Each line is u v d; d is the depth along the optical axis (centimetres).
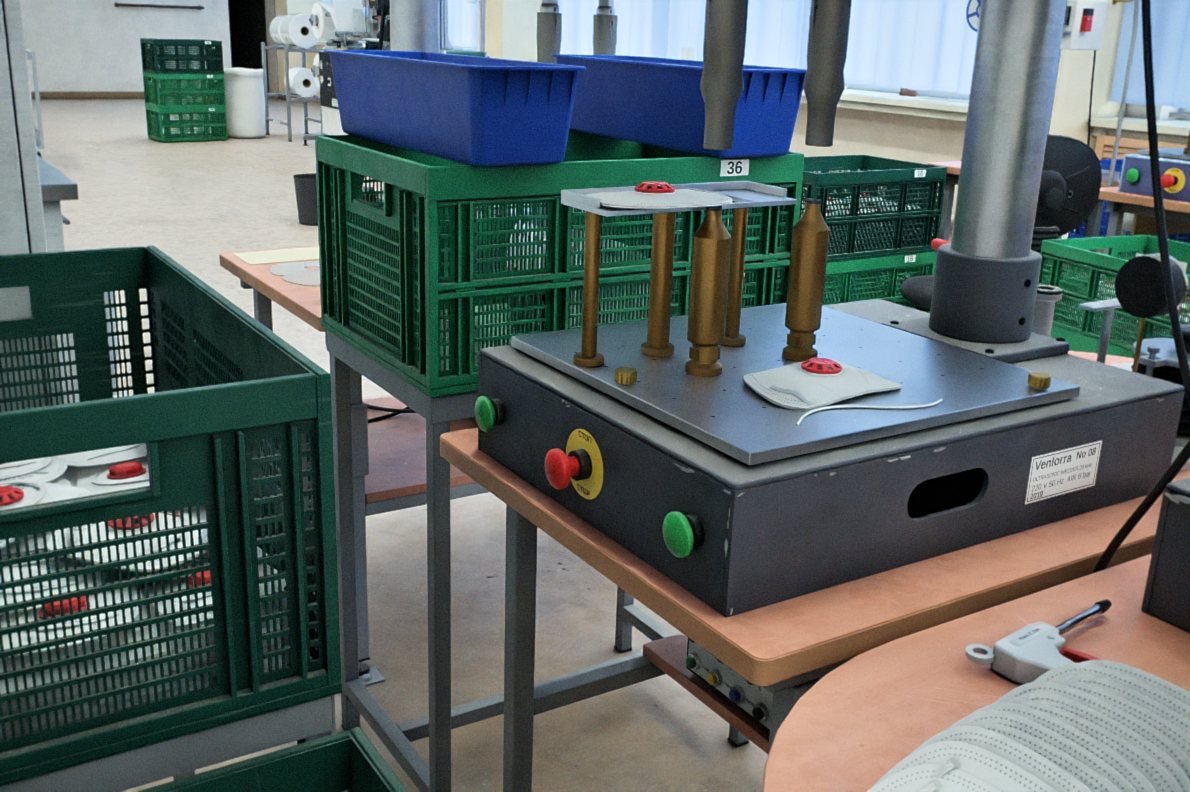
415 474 220.5
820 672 103.4
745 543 98.7
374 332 167.4
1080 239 332.7
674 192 118.4
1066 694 73.3
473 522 289.1
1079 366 134.7
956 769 68.0
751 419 107.3
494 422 128.7
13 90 135.8
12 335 135.8
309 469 97.1
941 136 743.9
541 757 198.2
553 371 125.4
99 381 142.4
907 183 396.7
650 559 108.6
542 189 151.9
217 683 99.3
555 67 143.8
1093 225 390.1
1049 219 340.3
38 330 137.2
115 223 663.0
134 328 142.9
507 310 154.9
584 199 114.3
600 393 118.6
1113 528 121.2
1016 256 136.1
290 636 100.2
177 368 135.7
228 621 95.8
